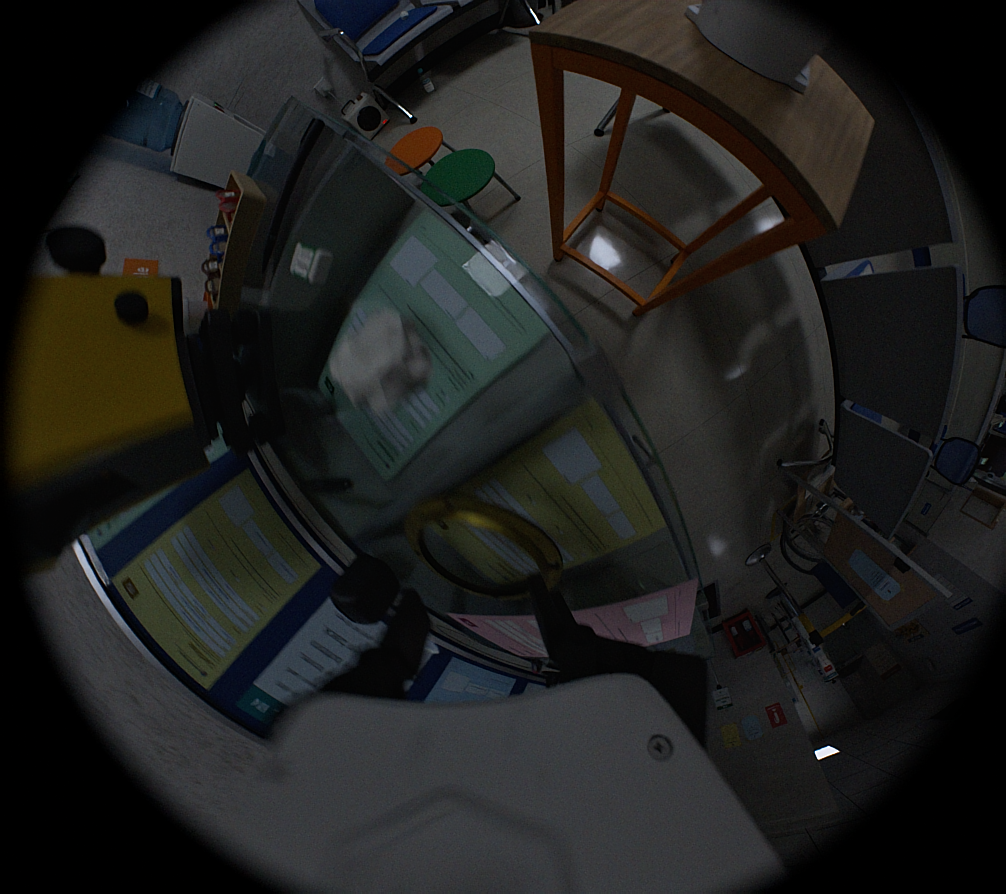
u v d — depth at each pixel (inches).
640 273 25.52
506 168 20.08
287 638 4.44
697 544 43.57
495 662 12.18
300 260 2.51
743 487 34.99
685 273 23.33
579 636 2.16
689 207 17.17
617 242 24.05
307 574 7.33
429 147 12.34
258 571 5.12
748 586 48.75
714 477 35.90
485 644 10.11
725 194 12.94
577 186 20.37
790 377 23.18
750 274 18.89
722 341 26.09
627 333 30.14
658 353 30.18
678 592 4.97
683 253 18.73
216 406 2.70
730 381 28.26
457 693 8.75
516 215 24.70
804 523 26.71
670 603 5.30
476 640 9.95
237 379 3.37
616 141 7.96
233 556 4.27
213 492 4.41
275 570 5.95
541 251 27.15
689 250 17.78
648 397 33.39
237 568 4.18
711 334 26.28
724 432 32.03
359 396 2.57
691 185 14.61
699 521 40.73
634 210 17.61
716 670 44.06
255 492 6.65
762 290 19.19
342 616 7.55
